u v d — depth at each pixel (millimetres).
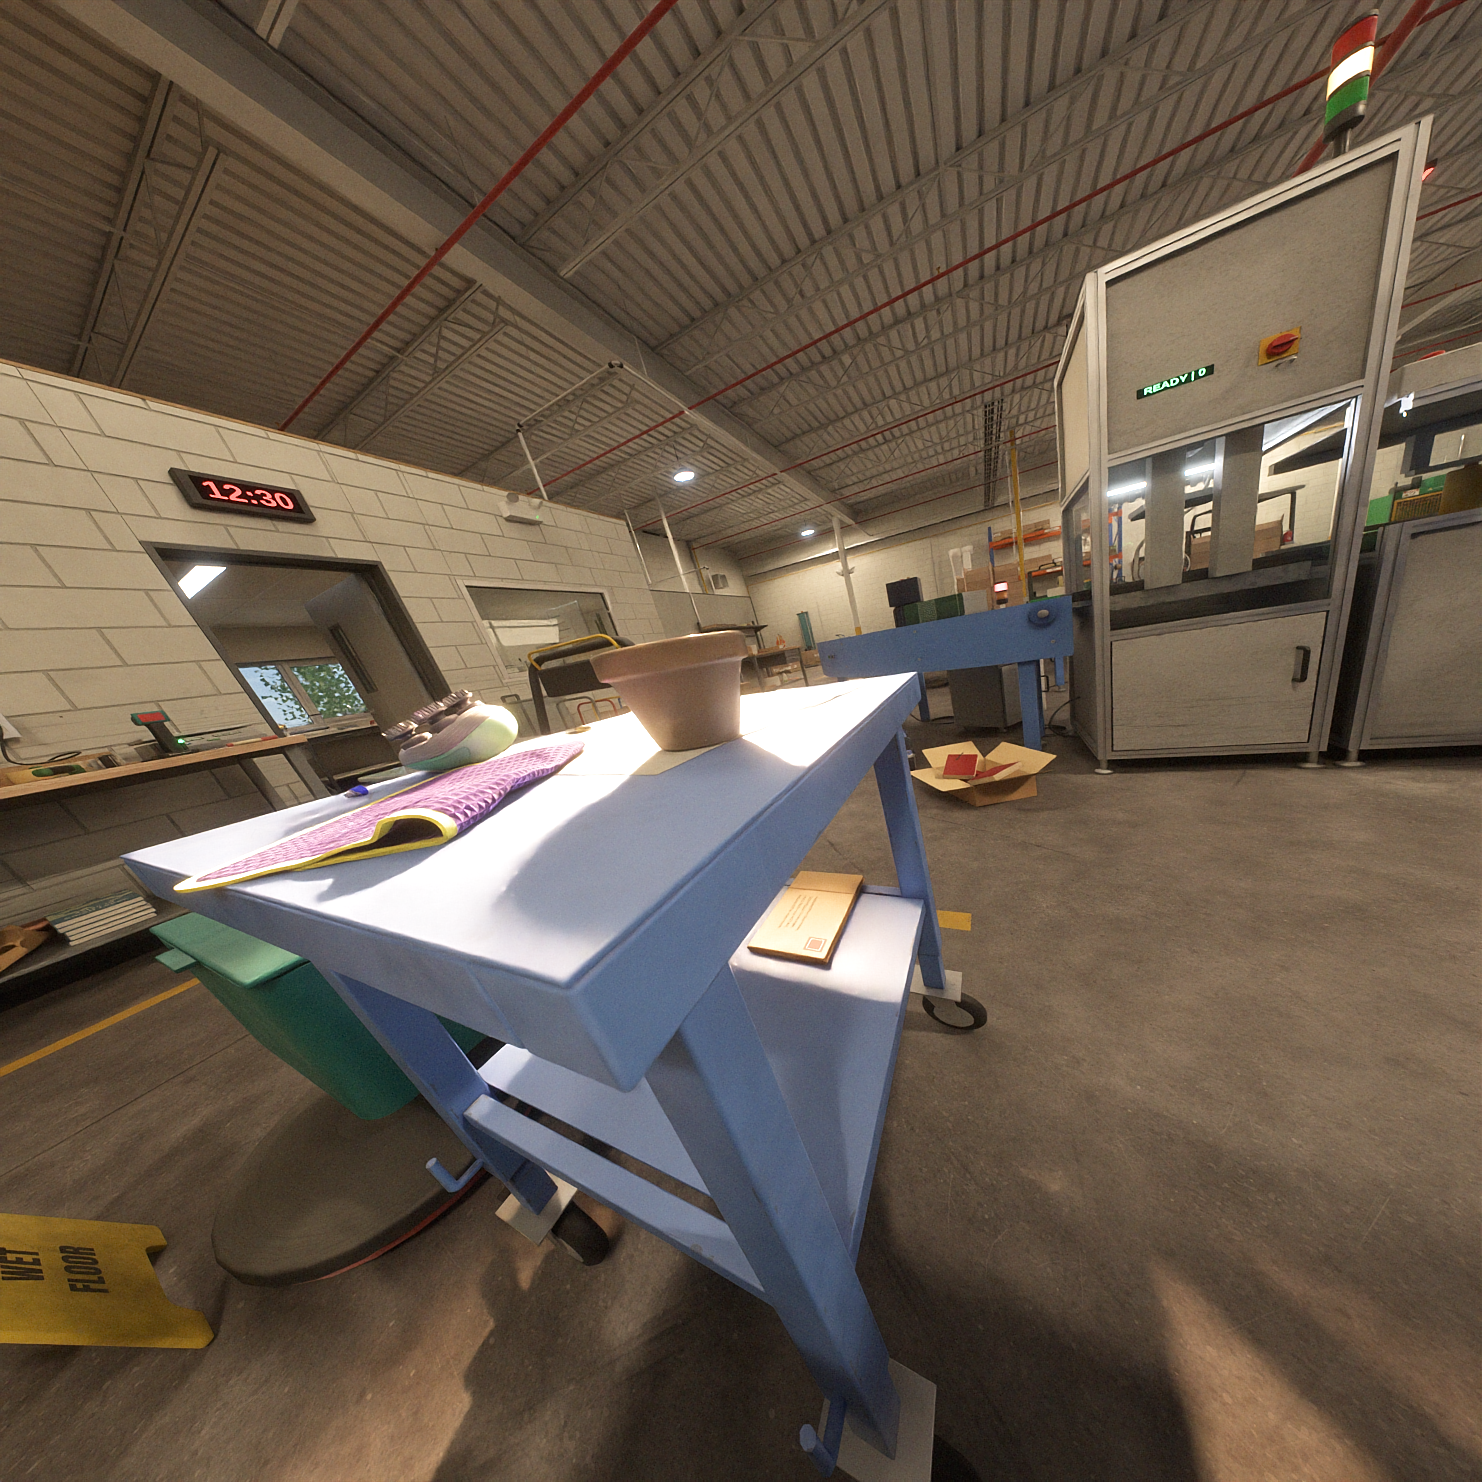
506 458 6954
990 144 3580
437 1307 539
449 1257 587
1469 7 2977
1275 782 1435
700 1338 476
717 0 2551
